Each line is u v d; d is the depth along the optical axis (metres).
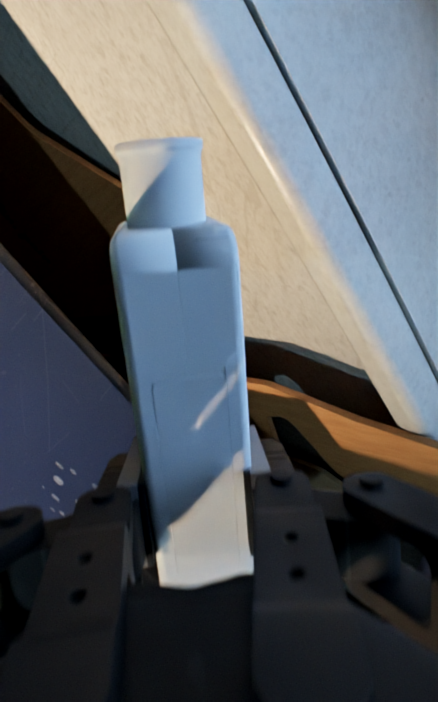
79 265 0.585
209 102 0.218
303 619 0.053
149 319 0.098
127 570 0.077
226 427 0.109
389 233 0.265
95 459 0.371
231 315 0.100
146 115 0.320
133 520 0.103
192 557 0.120
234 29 0.201
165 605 0.069
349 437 0.360
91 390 0.363
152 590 0.075
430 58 0.269
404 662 0.056
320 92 0.229
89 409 0.364
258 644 0.050
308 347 0.401
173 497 0.113
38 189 0.500
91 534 0.080
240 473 0.113
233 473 0.113
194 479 0.112
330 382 0.420
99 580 0.067
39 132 0.424
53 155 0.428
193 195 0.106
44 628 0.059
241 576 0.076
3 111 0.426
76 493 0.365
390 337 0.274
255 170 0.230
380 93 0.250
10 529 0.093
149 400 0.104
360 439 0.351
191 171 0.104
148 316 0.097
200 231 0.097
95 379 0.364
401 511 0.087
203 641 0.062
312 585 0.062
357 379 0.383
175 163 0.101
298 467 0.609
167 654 0.060
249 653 0.059
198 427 0.108
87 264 0.566
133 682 0.057
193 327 0.099
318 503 0.102
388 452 0.337
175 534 0.117
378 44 0.246
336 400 0.438
